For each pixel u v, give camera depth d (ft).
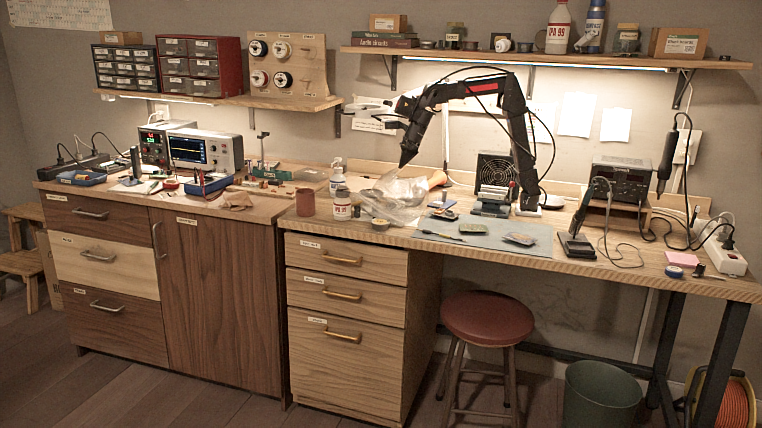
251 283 5.859
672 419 5.726
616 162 5.315
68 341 7.714
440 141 6.663
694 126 5.704
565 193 6.284
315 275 5.539
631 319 6.625
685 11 5.396
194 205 5.702
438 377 7.130
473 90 5.163
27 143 9.012
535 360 7.208
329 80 6.877
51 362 7.251
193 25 7.256
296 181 6.626
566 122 6.095
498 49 5.394
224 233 5.749
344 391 5.937
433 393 6.825
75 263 6.678
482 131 6.451
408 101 5.161
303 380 6.084
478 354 7.469
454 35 5.879
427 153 6.771
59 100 8.471
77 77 8.201
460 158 6.652
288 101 6.438
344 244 5.296
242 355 6.269
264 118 7.375
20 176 8.994
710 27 5.373
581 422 5.705
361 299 5.450
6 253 8.779
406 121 6.721
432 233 5.062
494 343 5.277
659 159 5.920
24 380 6.895
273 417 6.349
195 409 6.449
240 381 6.424
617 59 5.014
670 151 5.107
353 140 7.046
